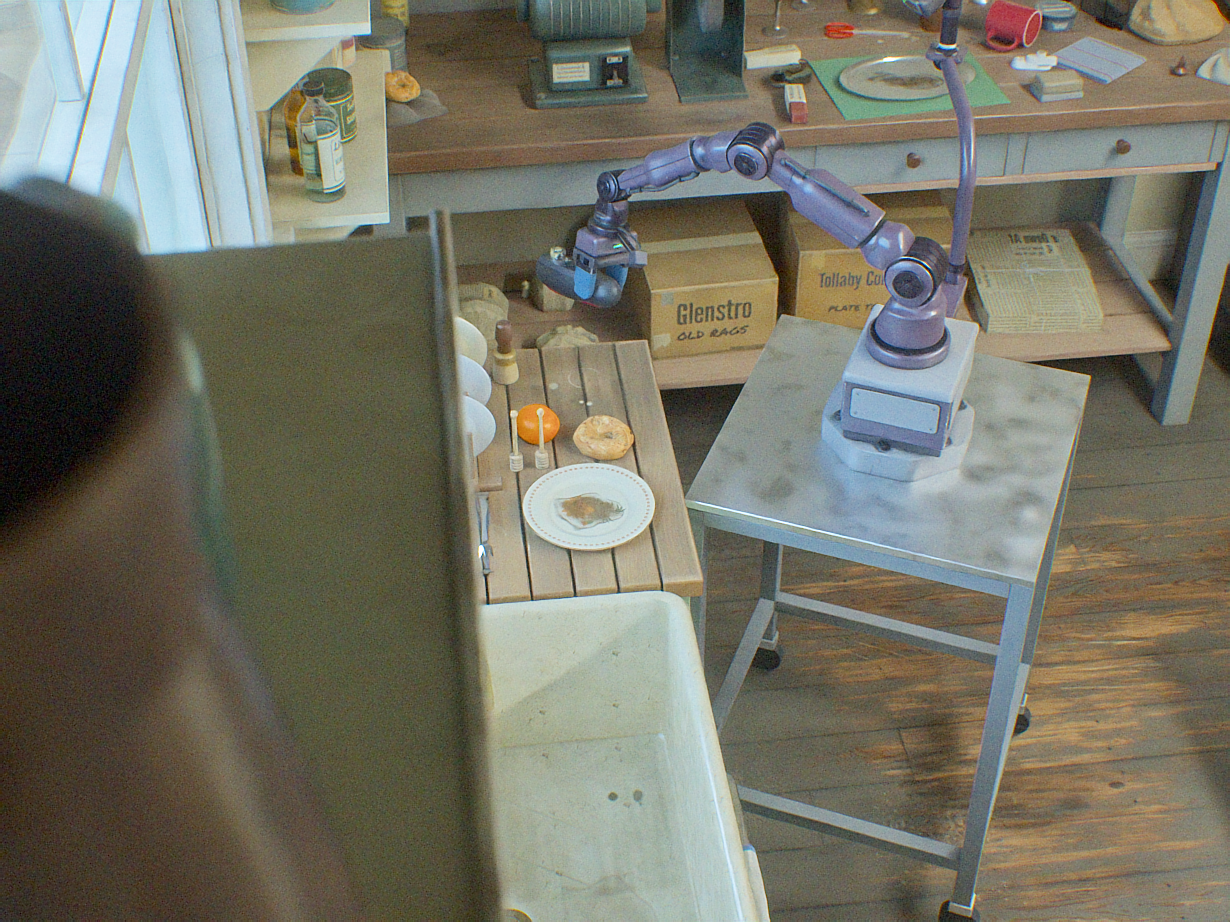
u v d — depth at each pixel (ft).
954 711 11.565
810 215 8.601
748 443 9.225
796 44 12.706
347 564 2.119
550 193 12.000
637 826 8.249
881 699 11.657
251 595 2.079
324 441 2.308
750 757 11.277
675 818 8.284
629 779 8.474
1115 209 14.741
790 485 8.952
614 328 13.814
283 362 2.448
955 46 9.514
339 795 1.838
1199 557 12.707
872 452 8.920
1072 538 12.886
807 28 12.912
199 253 2.674
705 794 7.342
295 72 8.907
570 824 8.263
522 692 8.411
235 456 2.285
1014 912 10.313
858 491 8.908
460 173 11.823
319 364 2.443
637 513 8.529
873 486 8.938
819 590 12.487
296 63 8.877
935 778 11.120
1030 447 9.170
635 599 8.138
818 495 8.888
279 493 2.225
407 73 12.410
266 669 1.983
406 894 1.739
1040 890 10.434
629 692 8.495
